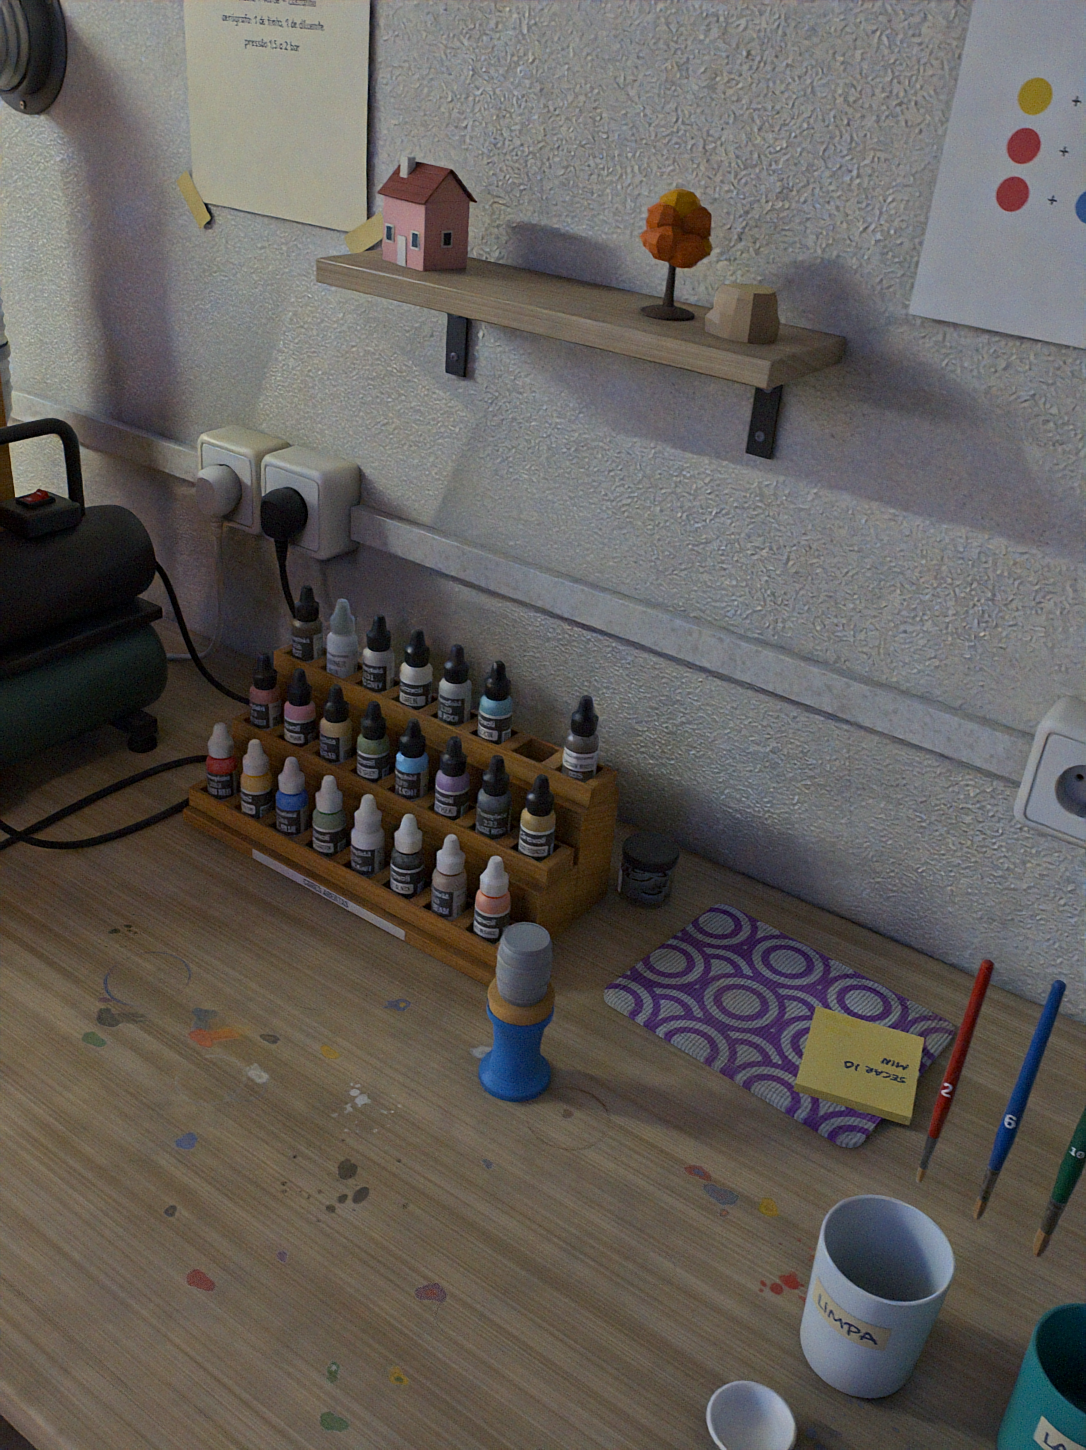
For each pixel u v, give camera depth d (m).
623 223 0.933
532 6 0.912
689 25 0.853
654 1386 0.668
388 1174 0.775
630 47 0.882
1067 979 0.946
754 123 0.852
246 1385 0.650
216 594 1.358
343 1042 0.869
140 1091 0.816
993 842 0.941
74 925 0.952
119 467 1.376
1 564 1.014
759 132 0.852
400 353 1.097
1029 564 0.853
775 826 1.049
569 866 0.961
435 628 1.190
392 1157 0.787
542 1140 0.808
